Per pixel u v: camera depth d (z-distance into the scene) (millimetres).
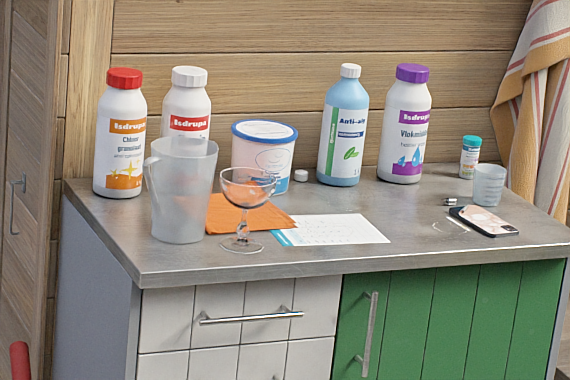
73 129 2851
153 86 2886
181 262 2531
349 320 2721
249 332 2644
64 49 2789
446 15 3092
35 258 3012
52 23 2777
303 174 2987
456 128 3198
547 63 3092
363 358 2717
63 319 2914
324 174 2985
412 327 2783
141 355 2574
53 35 2775
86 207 2741
